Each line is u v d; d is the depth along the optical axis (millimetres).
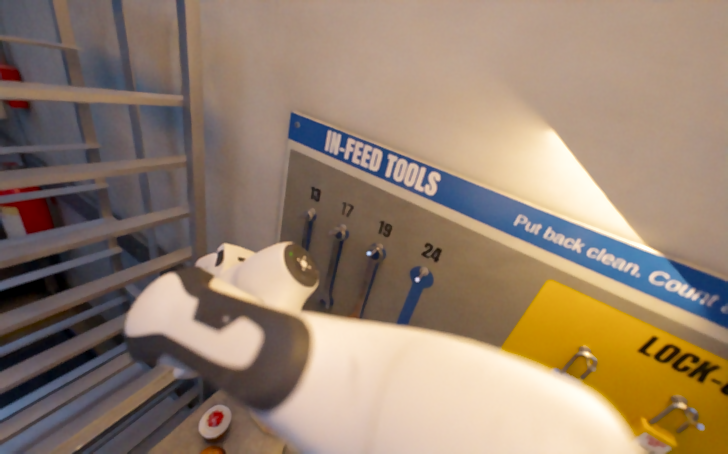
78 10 801
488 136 405
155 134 811
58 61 947
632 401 406
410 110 447
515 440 118
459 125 419
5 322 468
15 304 1681
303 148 550
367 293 584
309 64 507
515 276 430
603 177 357
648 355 379
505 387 136
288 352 178
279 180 629
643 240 358
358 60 462
